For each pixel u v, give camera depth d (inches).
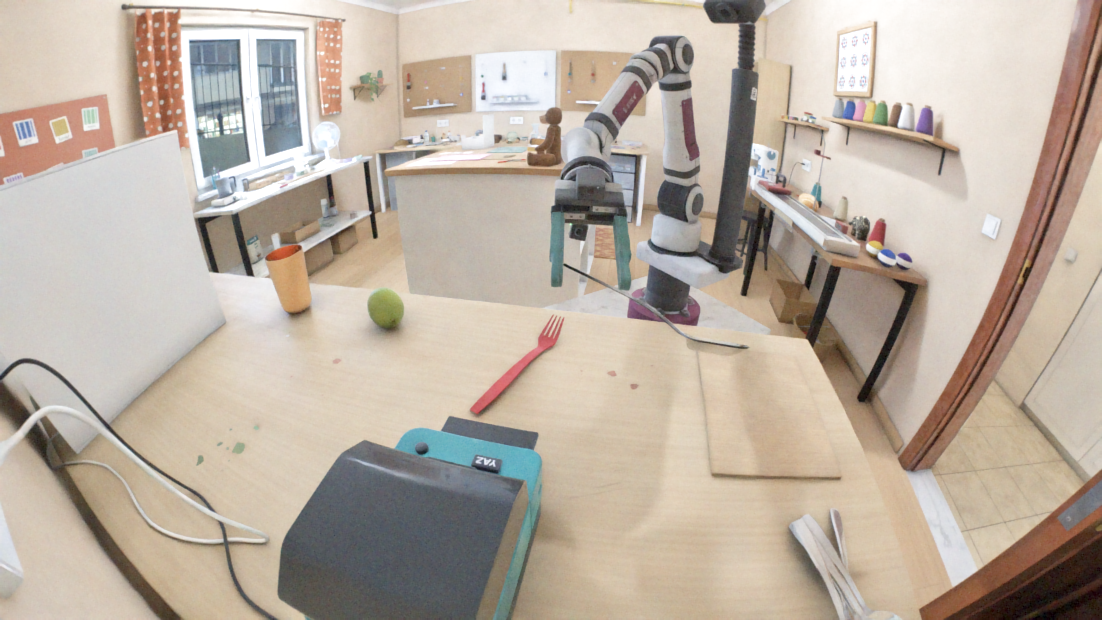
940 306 41.71
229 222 88.21
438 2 135.15
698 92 138.59
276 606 8.13
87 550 5.61
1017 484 32.40
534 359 20.74
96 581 4.46
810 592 8.74
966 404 35.19
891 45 45.02
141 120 49.66
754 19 17.47
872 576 8.45
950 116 34.25
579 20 132.59
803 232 59.90
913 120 42.23
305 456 14.07
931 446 40.20
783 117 103.88
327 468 13.72
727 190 26.02
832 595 7.82
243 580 8.53
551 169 64.80
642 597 9.78
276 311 24.72
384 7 128.92
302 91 106.07
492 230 74.26
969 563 25.69
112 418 12.84
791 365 19.68
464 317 24.32
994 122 25.08
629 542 11.64
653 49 20.31
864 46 54.17
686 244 29.41
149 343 16.08
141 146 13.12
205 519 10.11
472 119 165.00
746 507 12.38
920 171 45.33
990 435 44.51
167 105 53.60
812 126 82.70
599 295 39.24
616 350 21.48
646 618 9.11
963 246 35.76
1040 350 43.34
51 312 8.92
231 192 78.43
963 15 24.21
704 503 12.80
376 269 112.30
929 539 31.93
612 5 126.16
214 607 7.23
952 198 37.46
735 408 16.99
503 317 24.37
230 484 11.93
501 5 133.83
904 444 46.36
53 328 9.07
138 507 9.14
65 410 3.67
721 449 14.88
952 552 28.45
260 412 15.94
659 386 18.83
